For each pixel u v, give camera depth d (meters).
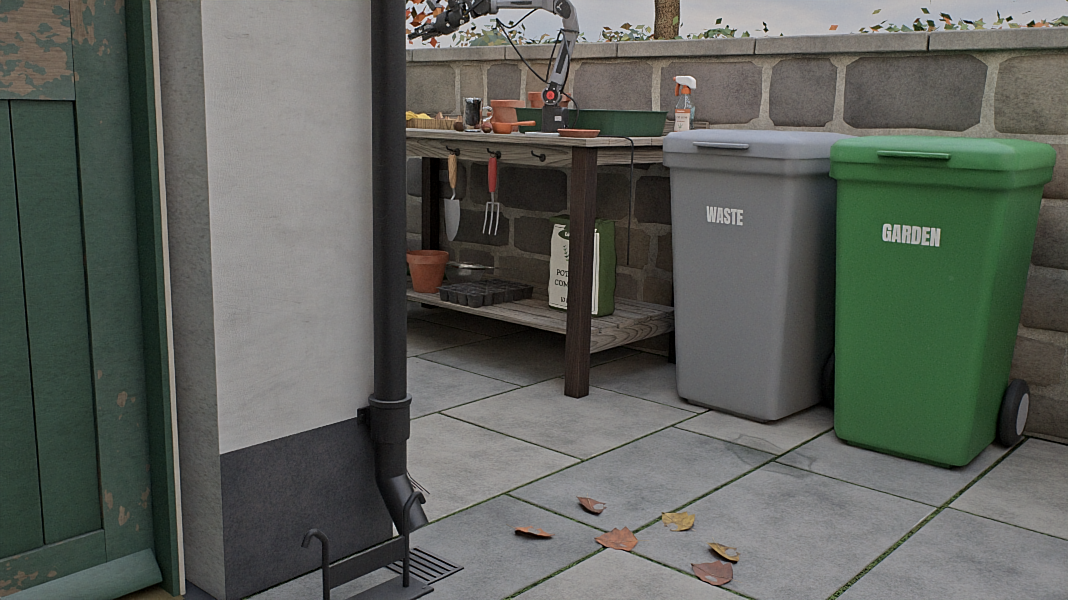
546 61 3.986
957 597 1.922
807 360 3.012
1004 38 2.803
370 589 1.879
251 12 1.684
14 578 1.676
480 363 3.598
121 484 1.799
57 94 1.611
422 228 4.506
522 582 1.939
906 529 2.235
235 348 1.759
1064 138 2.759
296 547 1.931
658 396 3.235
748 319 2.915
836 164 2.614
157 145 1.687
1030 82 2.789
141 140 1.692
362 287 1.960
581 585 1.933
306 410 1.900
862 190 2.598
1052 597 1.932
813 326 2.995
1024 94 2.804
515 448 2.705
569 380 3.197
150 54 1.652
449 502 2.323
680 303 3.085
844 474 2.570
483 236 4.348
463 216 4.418
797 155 2.698
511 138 3.191
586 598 1.882
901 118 3.047
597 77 3.811
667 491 2.424
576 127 3.278
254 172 1.735
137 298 1.769
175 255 1.780
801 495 2.420
